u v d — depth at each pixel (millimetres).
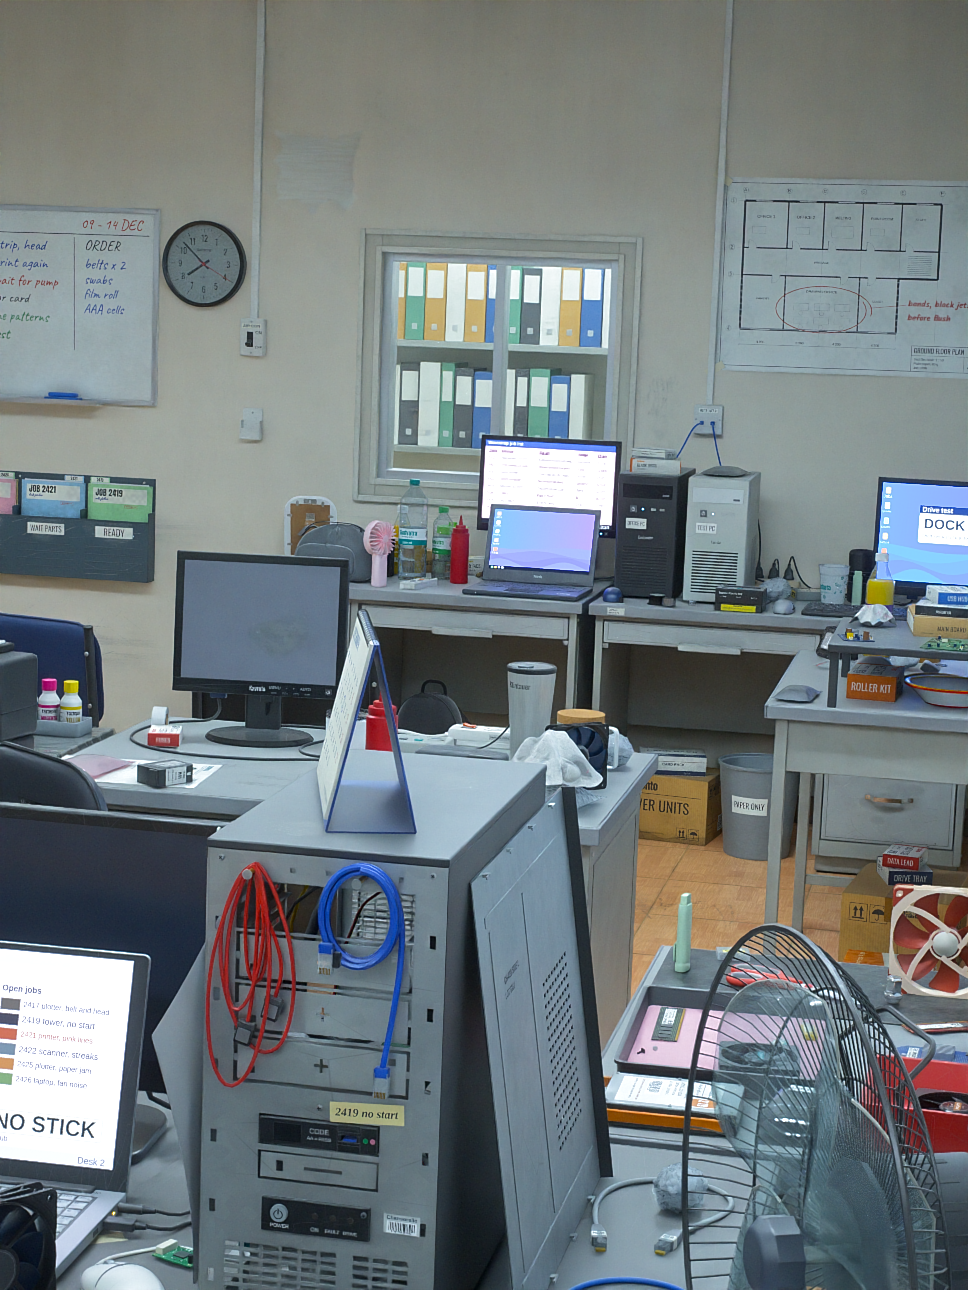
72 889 2409
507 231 7522
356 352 7657
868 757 5263
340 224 7633
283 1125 1937
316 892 4726
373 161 7582
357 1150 1927
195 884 2377
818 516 7435
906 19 7178
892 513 6972
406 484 7683
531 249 7501
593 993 2375
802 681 5622
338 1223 1937
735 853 7060
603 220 7453
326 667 4586
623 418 7511
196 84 7671
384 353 7680
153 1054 2412
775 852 5331
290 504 7605
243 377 7770
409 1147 1919
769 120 7304
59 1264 2098
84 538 7893
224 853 1919
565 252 7473
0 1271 1970
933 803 6783
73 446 7927
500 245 7520
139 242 7769
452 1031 1934
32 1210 1986
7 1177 2285
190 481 7857
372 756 2279
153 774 4158
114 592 7966
